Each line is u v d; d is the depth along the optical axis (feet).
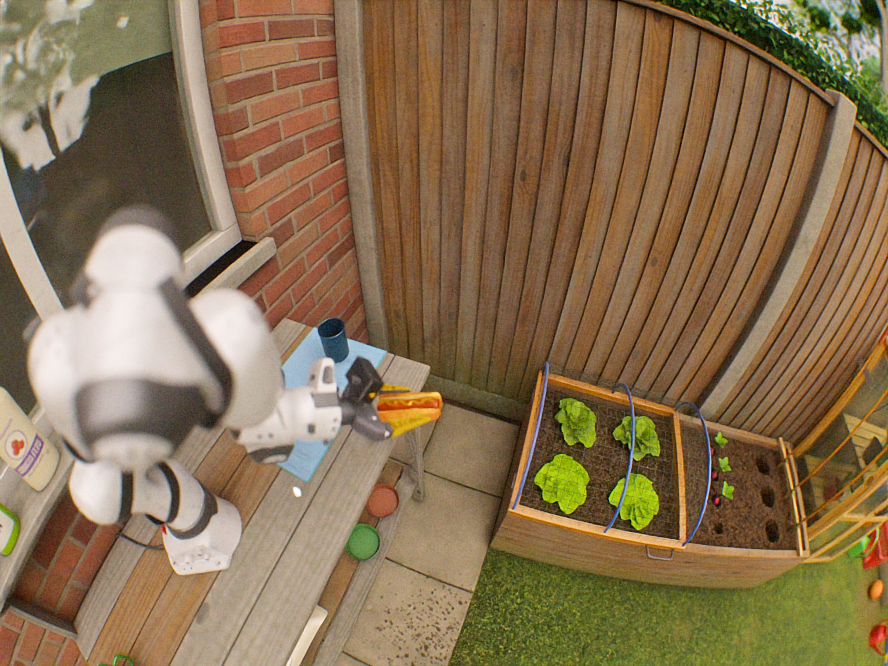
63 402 0.512
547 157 3.157
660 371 4.136
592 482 3.647
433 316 5.166
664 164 2.669
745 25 1.877
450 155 3.546
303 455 2.391
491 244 4.060
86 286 0.514
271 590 1.648
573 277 3.880
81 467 0.847
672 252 3.174
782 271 2.452
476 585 3.930
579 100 2.660
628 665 2.800
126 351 0.527
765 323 2.874
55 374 0.489
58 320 0.536
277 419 1.511
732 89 1.853
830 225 1.863
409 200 4.099
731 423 4.038
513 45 2.563
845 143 1.229
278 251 3.261
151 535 1.706
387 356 3.144
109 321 0.514
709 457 2.804
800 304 2.550
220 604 1.499
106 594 1.221
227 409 0.889
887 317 1.631
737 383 3.633
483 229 3.999
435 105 3.240
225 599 1.533
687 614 3.104
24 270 0.934
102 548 1.441
